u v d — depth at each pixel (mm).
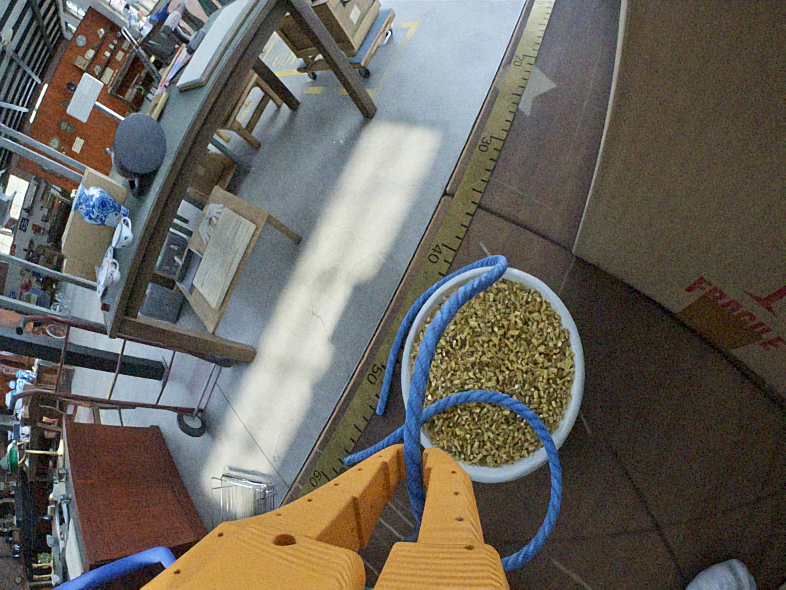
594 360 151
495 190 211
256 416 1555
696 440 97
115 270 994
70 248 1113
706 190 54
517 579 149
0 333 1232
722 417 86
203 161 1918
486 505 175
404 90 1378
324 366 1363
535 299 152
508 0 1070
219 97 949
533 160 194
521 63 204
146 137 924
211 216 1666
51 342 1535
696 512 86
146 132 920
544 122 190
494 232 207
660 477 108
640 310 135
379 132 1424
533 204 191
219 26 965
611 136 77
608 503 127
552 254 179
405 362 189
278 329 1573
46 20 4185
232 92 971
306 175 1676
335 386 1311
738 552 55
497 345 162
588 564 125
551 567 139
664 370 119
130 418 2559
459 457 164
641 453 120
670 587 83
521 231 194
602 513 128
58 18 4876
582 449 146
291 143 1826
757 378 71
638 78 51
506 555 159
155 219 964
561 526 142
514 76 208
